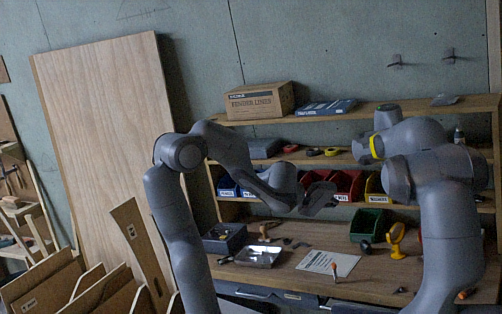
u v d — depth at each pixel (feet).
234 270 6.410
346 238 6.595
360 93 6.253
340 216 7.106
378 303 5.331
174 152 4.429
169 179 4.619
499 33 5.208
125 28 7.864
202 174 8.198
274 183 5.205
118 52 7.741
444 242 3.041
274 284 6.028
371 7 5.786
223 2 6.773
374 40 5.912
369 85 6.153
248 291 6.456
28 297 8.447
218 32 6.996
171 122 7.599
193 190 8.448
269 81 6.871
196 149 4.483
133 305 7.667
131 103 7.930
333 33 6.140
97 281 8.852
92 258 9.810
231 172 4.939
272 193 5.036
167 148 4.545
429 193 3.146
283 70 6.693
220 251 6.847
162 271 8.792
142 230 7.810
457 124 5.782
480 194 5.757
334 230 6.878
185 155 4.430
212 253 6.953
